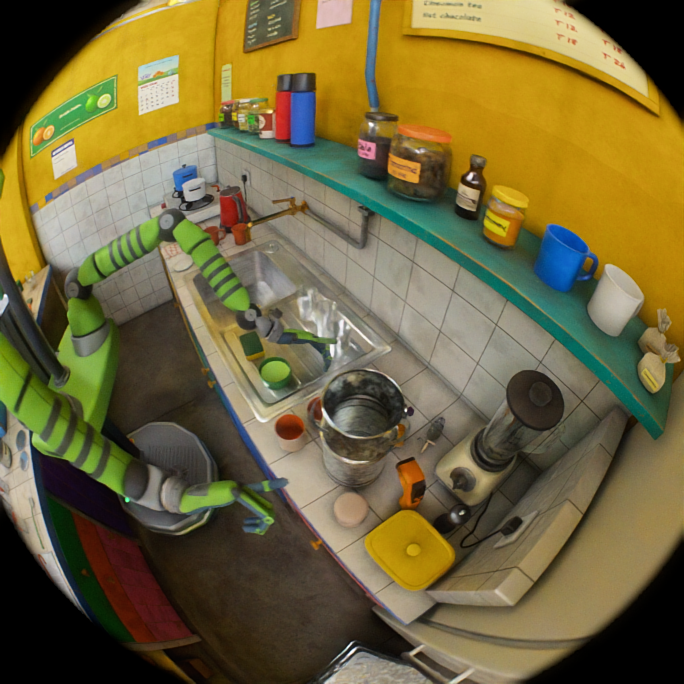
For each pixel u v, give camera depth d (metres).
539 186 0.519
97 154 1.341
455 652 0.257
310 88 0.737
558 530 0.347
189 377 2.010
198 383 1.985
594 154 0.377
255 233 1.614
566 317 0.402
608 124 0.312
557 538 0.337
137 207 1.842
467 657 0.218
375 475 0.761
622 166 0.337
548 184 0.499
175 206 1.702
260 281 1.602
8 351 0.214
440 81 0.556
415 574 0.553
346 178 0.687
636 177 0.321
